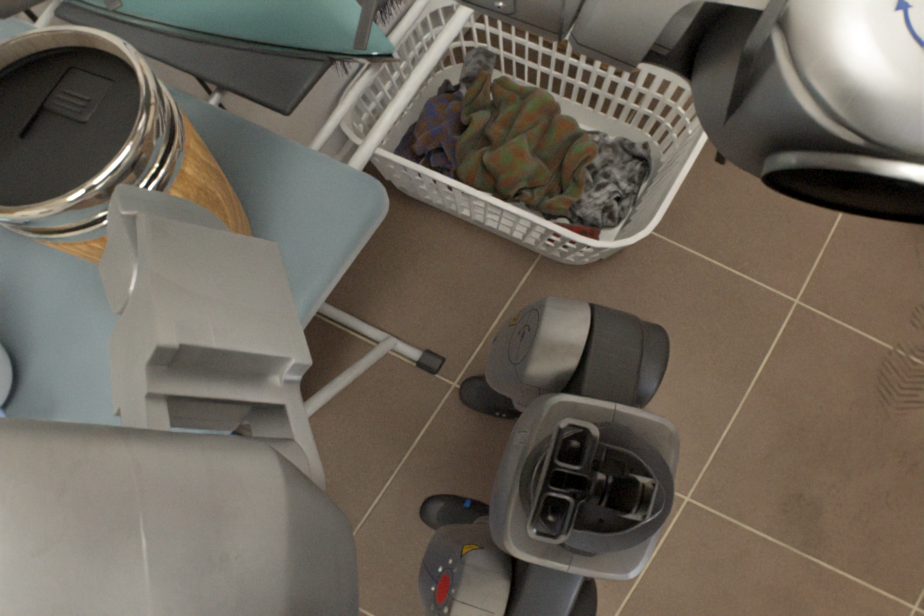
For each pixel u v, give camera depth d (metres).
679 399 1.237
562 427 0.420
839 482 1.192
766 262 1.297
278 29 0.413
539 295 1.290
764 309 1.274
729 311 1.275
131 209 0.139
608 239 1.308
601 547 0.418
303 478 0.097
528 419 0.491
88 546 0.072
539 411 0.485
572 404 0.483
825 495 1.187
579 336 0.551
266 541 0.086
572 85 1.400
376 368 1.263
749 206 1.326
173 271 0.115
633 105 1.251
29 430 0.076
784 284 1.286
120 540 0.074
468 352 1.267
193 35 0.436
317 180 0.406
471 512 1.155
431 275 1.304
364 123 1.191
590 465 0.413
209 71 0.436
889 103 0.140
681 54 0.208
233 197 0.332
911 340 1.253
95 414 0.374
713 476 1.201
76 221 0.234
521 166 1.161
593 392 0.524
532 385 0.576
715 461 1.208
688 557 1.167
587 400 0.486
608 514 0.415
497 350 0.650
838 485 1.191
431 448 1.225
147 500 0.078
